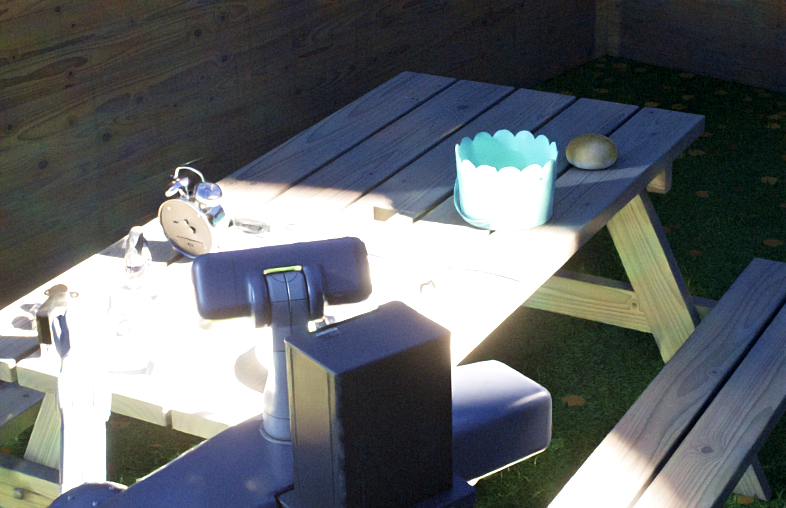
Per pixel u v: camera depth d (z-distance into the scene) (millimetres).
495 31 5604
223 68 4662
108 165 4428
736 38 5770
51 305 2461
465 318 2563
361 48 5095
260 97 4808
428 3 5291
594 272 4428
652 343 4043
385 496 1525
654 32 5992
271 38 4779
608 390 3835
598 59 6131
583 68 6038
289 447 1648
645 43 6036
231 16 4632
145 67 4436
